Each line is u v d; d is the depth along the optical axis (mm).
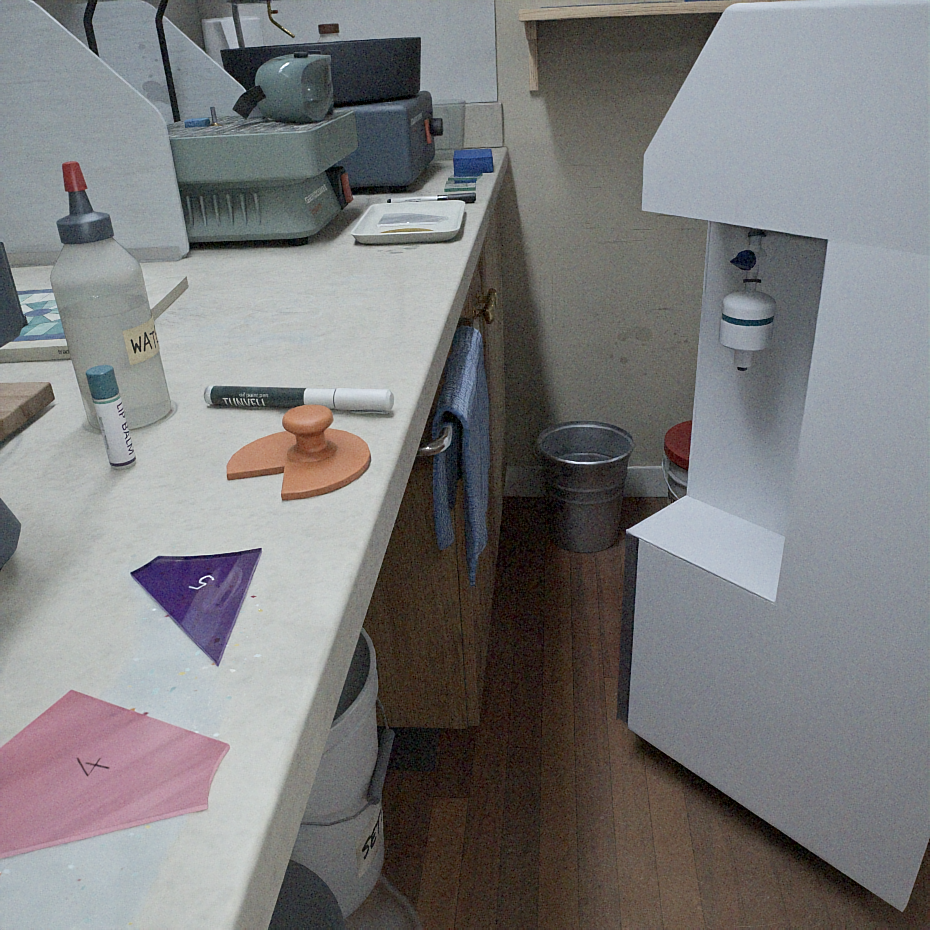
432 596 1230
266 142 969
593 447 2014
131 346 557
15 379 683
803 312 1046
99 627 385
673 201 968
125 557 437
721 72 868
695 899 1169
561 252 1904
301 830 1042
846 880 1180
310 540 443
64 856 275
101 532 461
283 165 979
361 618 427
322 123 1029
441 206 1189
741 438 1183
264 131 969
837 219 829
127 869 270
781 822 1173
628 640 1295
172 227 1009
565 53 1713
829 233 840
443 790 1364
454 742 1456
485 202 1249
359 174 1330
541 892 1193
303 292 865
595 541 1935
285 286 889
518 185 1844
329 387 631
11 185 1002
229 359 697
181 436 567
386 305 809
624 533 2016
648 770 1379
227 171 988
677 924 1138
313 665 356
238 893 262
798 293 1042
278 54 1247
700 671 1197
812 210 845
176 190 988
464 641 1266
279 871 297
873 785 1028
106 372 499
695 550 1164
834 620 993
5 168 993
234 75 1314
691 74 895
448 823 1306
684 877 1201
